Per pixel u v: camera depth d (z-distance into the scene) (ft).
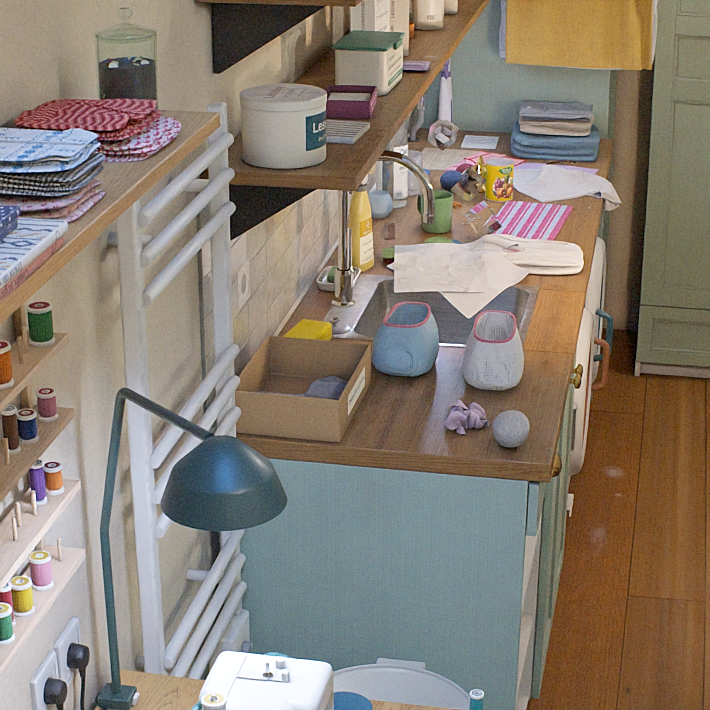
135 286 7.517
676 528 14.758
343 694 7.746
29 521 6.609
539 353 10.946
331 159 9.385
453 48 12.627
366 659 10.137
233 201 9.574
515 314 12.217
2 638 6.337
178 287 8.992
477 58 16.270
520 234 13.313
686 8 16.390
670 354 17.850
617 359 18.560
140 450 7.844
